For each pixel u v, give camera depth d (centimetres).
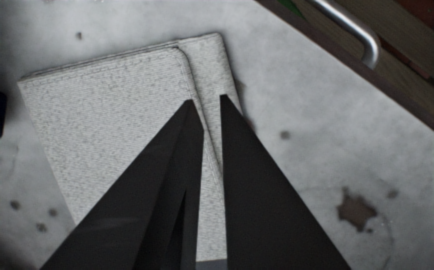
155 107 22.6
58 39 23.7
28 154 26.5
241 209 8.6
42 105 23.6
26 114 25.6
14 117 25.8
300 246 7.8
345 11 29.5
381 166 23.5
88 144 23.9
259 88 23.0
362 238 25.1
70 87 23.0
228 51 22.6
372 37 29.6
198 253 25.4
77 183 25.0
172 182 10.1
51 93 23.3
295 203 8.5
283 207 8.5
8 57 24.5
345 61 22.3
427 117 23.4
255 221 8.4
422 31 87.4
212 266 25.5
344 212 24.7
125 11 22.7
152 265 8.9
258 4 21.6
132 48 23.3
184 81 22.0
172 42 22.5
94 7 22.8
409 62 111.7
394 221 24.5
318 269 7.3
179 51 21.7
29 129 25.9
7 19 23.7
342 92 22.4
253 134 10.1
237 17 22.0
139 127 23.1
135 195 9.5
